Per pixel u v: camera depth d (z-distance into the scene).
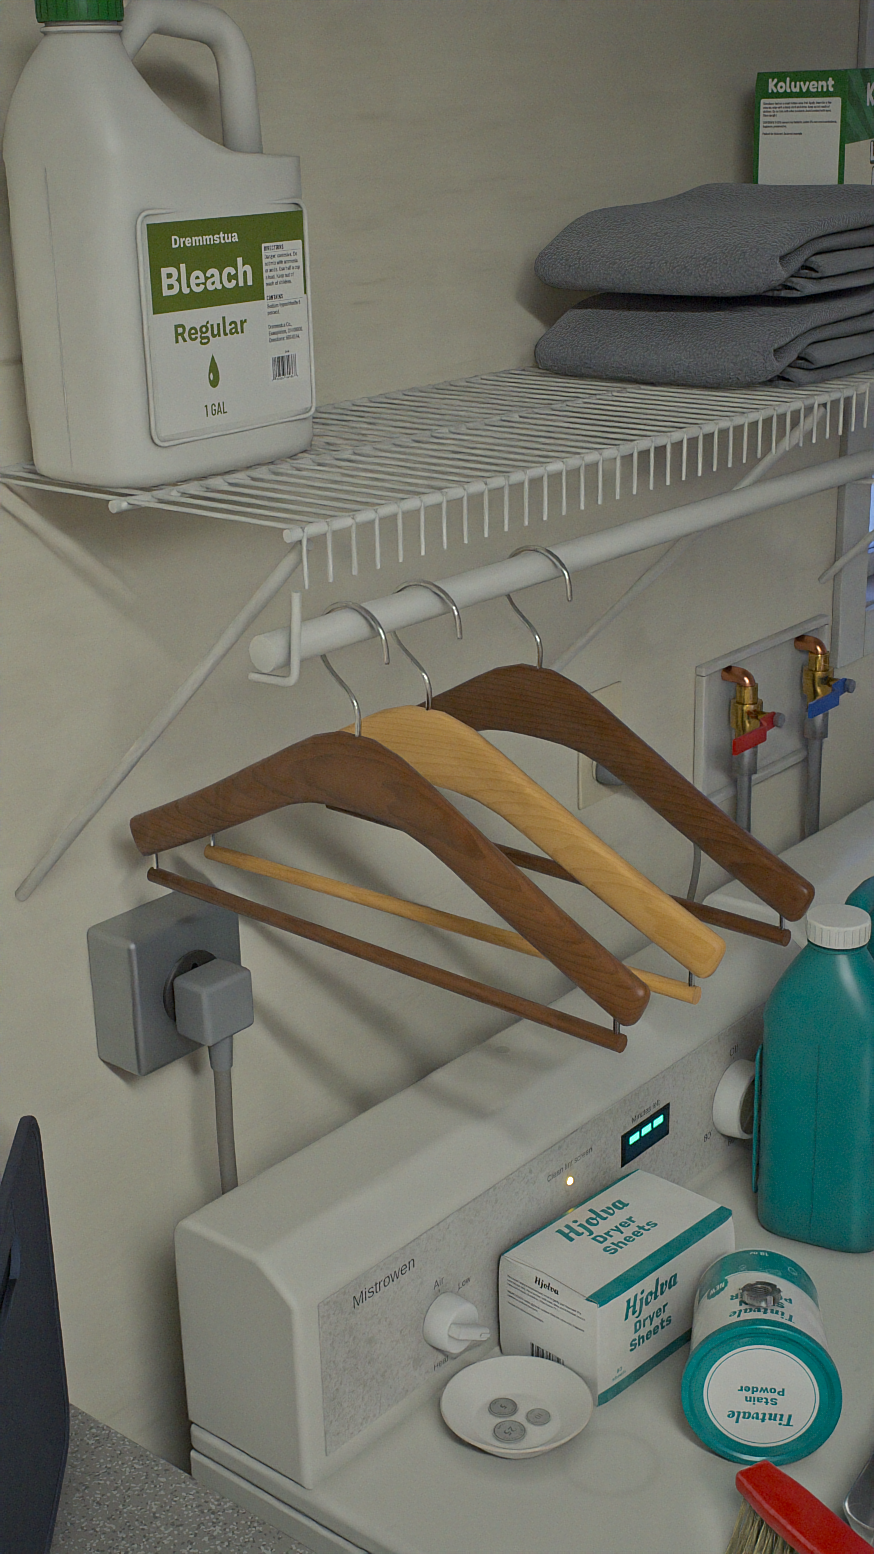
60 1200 1.451
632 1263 1.428
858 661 2.278
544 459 1.243
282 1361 1.310
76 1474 1.365
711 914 1.257
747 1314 1.342
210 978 1.409
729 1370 1.331
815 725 2.147
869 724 2.333
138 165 1.119
